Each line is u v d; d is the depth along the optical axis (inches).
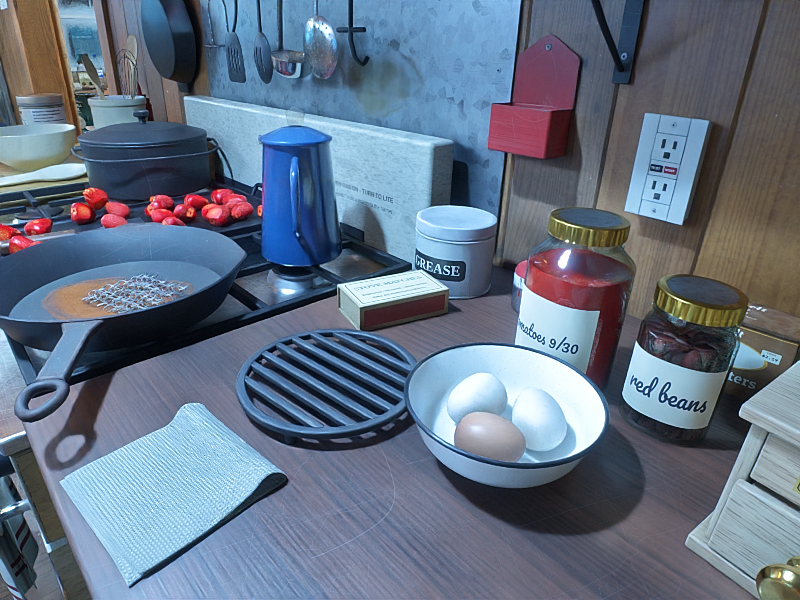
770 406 11.77
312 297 27.69
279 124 40.47
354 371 20.12
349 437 17.72
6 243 31.72
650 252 25.25
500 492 15.67
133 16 65.06
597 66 24.53
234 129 46.19
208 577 12.82
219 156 50.00
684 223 23.68
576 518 14.84
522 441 15.24
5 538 31.68
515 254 31.37
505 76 28.12
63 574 22.88
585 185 26.76
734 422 18.94
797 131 19.54
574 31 24.84
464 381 17.68
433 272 27.43
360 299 24.35
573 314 18.09
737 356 19.81
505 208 30.96
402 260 32.61
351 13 31.75
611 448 17.55
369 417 17.66
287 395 19.74
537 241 29.94
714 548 13.22
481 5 27.91
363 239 36.55
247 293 27.68
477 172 31.44
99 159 41.90
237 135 46.09
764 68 19.74
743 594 12.70
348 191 36.34
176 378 20.49
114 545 13.35
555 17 25.33
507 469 13.84
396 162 31.91
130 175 42.27
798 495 11.49
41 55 121.46
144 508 14.43
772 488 11.95
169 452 16.49
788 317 19.96
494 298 28.01
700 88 21.60
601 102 24.90
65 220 38.13
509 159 29.76
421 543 13.96
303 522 14.46
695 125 21.27
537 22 26.09
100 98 52.74
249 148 45.12
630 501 15.45
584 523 14.68
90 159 40.42
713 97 21.34
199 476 15.62
